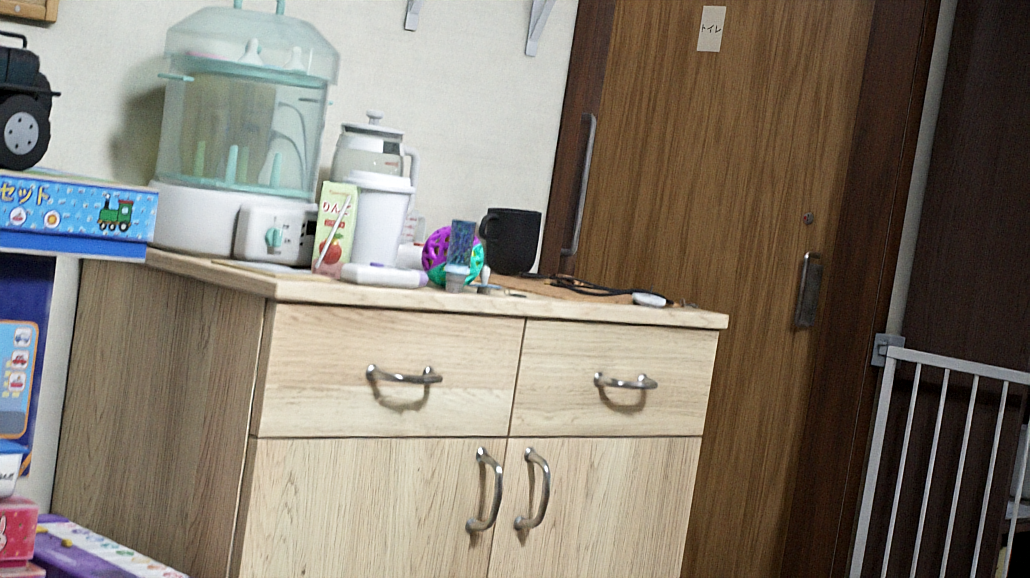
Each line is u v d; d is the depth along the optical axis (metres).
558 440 2.345
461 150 2.740
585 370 2.360
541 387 2.305
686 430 2.533
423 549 2.203
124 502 2.191
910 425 3.540
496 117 2.781
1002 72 3.547
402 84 2.634
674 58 4.193
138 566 1.976
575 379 2.349
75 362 2.298
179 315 2.122
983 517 3.423
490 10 2.734
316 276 2.060
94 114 2.280
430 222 2.719
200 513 2.066
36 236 1.825
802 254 3.885
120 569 1.909
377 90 2.603
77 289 2.304
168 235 2.164
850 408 3.640
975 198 3.577
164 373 2.139
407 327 2.123
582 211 2.960
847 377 3.649
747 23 4.035
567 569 2.400
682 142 4.161
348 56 2.554
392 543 2.164
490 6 2.733
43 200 1.819
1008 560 3.387
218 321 2.060
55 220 1.833
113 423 2.220
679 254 4.149
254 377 2.002
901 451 3.675
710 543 4.033
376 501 2.134
